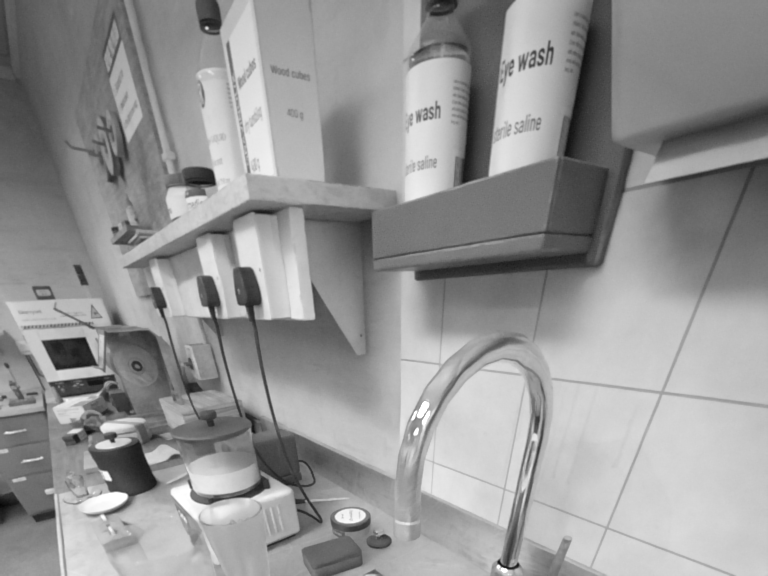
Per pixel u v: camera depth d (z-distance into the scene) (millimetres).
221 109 536
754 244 275
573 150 326
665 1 193
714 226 287
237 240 510
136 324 2287
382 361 658
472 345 282
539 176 290
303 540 735
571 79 284
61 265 2655
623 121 238
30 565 2343
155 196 1158
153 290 879
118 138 1167
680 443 356
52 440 1382
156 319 1839
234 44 443
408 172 387
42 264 2601
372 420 749
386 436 732
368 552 691
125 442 908
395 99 458
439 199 361
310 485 940
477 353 282
